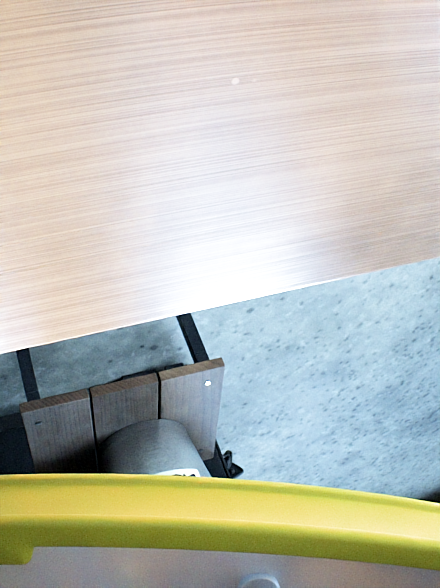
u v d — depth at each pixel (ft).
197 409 4.837
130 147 0.932
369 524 0.243
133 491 0.246
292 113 0.980
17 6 0.744
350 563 0.240
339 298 6.418
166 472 4.424
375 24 0.914
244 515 0.238
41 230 0.981
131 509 0.236
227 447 7.699
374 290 6.511
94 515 0.229
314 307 6.389
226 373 6.673
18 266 1.013
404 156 1.112
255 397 7.147
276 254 1.180
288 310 6.292
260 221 1.112
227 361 6.540
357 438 8.628
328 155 1.059
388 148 1.088
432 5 0.919
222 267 1.159
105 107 0.876
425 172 1.155
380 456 9.272
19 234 0.973
